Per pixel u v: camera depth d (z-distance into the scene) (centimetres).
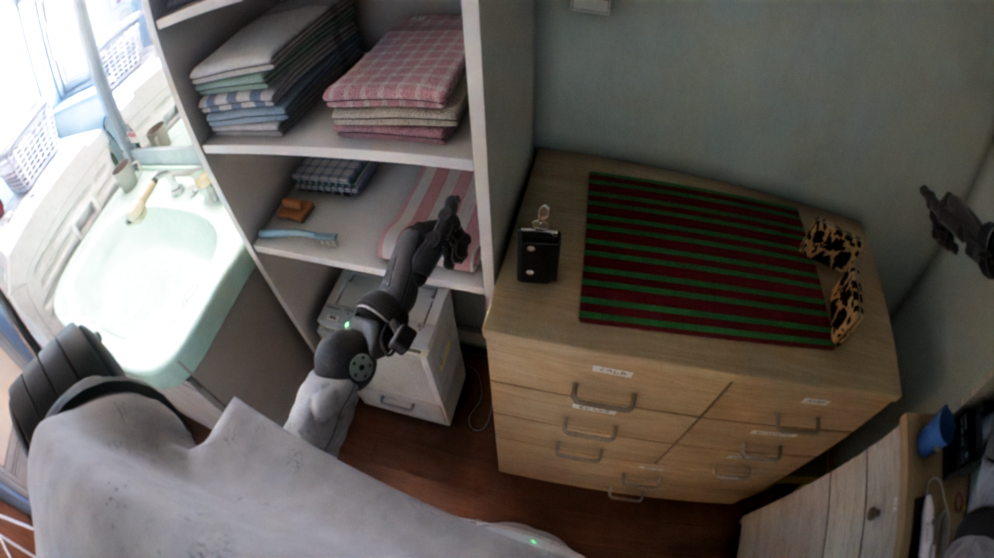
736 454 89.3
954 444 45.6
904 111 55.3
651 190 86.1
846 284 63.2
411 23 69.1
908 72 48.1
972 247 21.9
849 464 71.4
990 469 15.3
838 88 60.9
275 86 60.1
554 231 65.6
